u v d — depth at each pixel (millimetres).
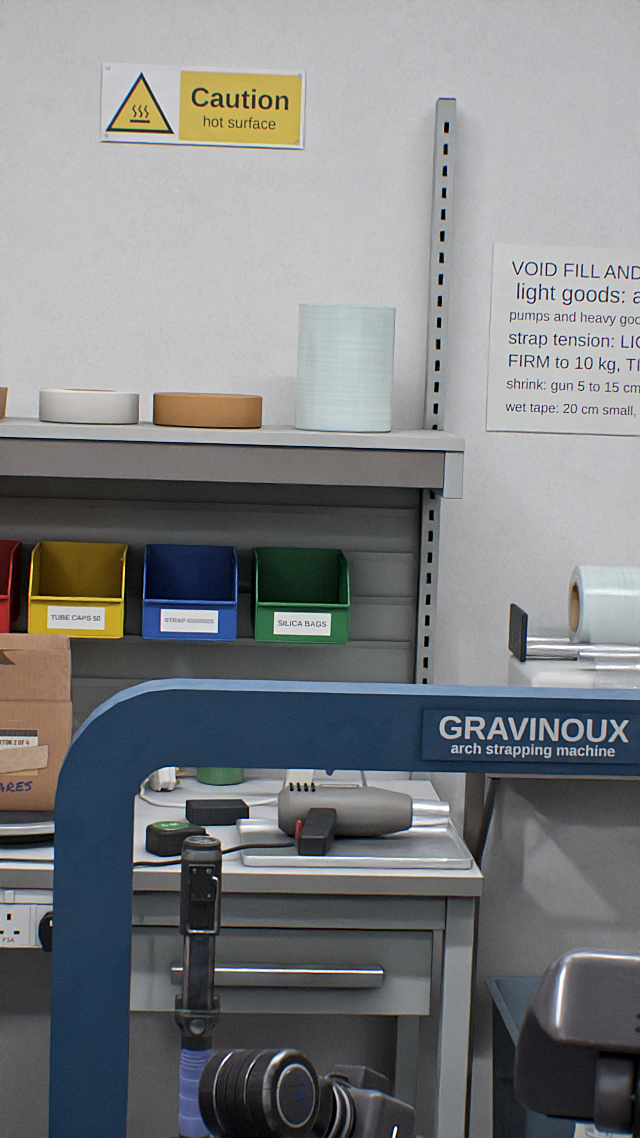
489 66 3715
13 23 3656
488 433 3782
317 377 3492
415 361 3761
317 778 3758
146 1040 3858
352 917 3134
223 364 3740
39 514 3707
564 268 3757
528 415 3780
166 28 3674
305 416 3514
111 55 3673
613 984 1228
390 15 3695
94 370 3727
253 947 3145
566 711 1972
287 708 1956
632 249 3761
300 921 3130
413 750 1967
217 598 3730
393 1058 3808
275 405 3753
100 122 3683
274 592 3735
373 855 3197
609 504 3809
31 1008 3838
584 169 3744
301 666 3764
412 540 3753
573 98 3730
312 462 3423
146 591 3690
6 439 3388
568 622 3747
